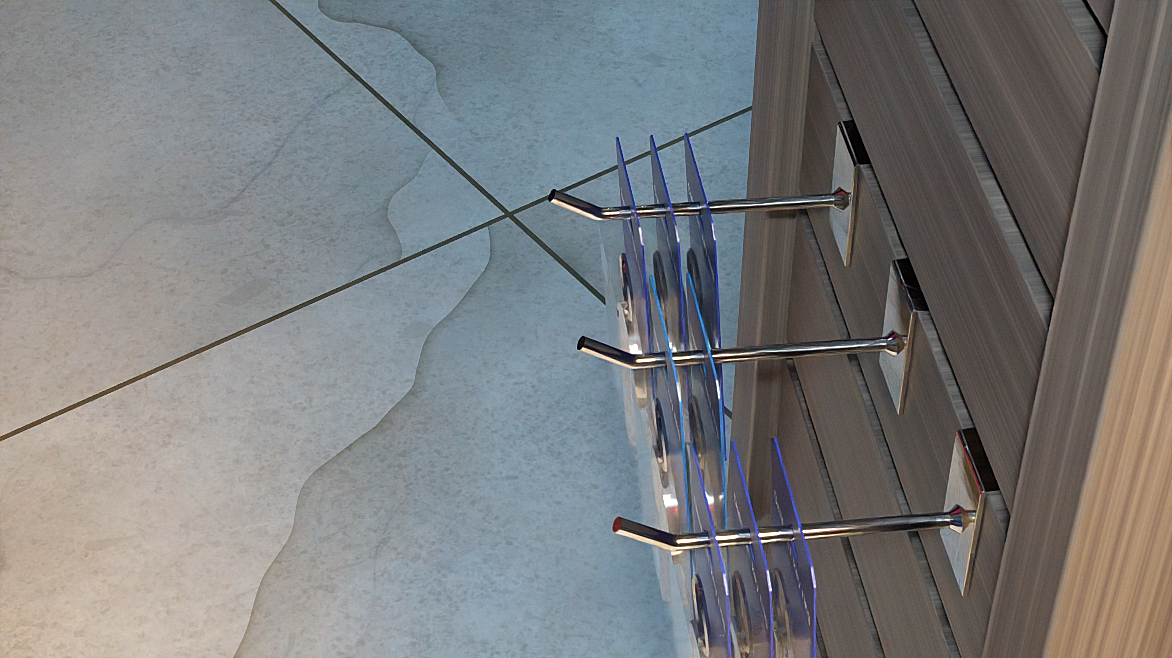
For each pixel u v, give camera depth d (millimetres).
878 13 628
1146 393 425
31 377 1636
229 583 1473
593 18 2027
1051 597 472
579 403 1613
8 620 1446
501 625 1443
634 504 1531
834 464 750
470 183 1826
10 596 1463
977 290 550
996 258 531
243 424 1596
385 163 1849
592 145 1869
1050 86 477
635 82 1944
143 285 1721
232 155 1858
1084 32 456
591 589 1468
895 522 578
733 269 1736
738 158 1854
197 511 1526
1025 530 488
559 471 1557
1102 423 430
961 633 597
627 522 563
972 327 558
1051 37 473
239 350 1660
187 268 1738
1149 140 388
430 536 1507
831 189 715
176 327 1681
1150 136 387
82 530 1511
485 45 1992
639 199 1809
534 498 1536
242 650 1426
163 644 1430
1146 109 388
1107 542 456
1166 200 390
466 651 1425
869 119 652
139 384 1630
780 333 819
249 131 1886
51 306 1701
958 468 577
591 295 1711
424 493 1540
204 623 1444
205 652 1425
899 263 630
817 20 712
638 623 1444
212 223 1784
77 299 1708
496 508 1528
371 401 1615
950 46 555
